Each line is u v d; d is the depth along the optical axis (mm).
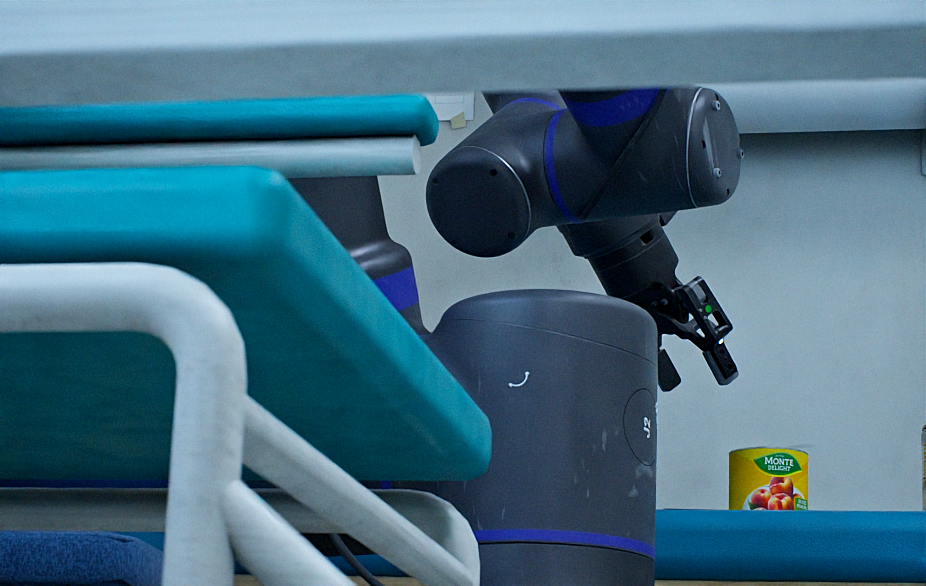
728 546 1797
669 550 1806
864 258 2710
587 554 1462
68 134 1338
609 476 1483
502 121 1907
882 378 2666
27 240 813
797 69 605
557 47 596
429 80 624
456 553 1203
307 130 1311
